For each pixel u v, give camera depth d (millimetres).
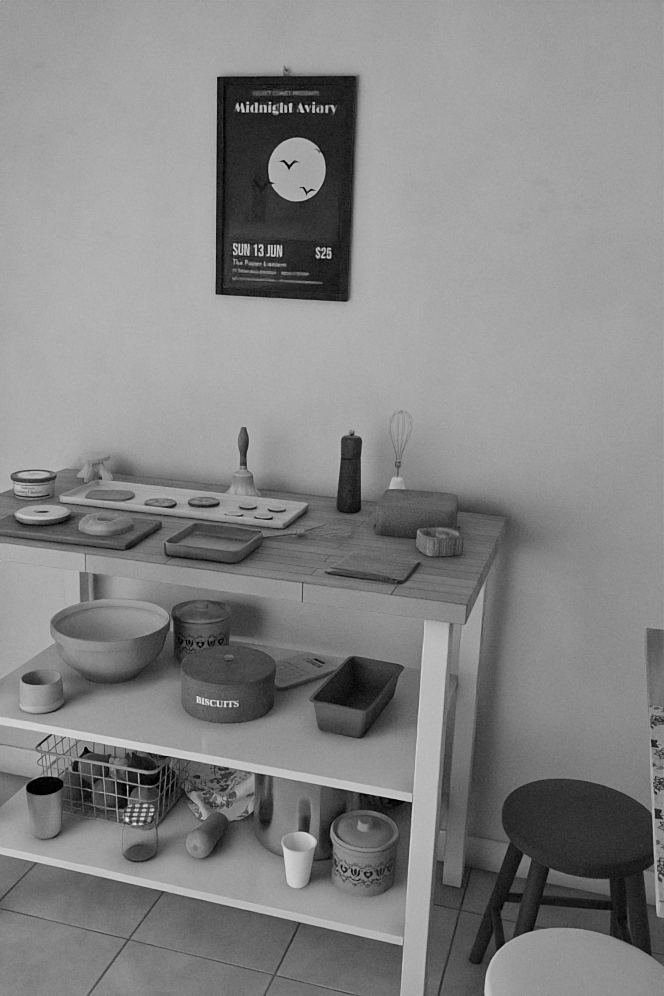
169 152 2243
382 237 2153
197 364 2343
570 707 2279
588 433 2126
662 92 1937
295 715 2054
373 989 2028
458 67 2031
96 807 2235
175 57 2190
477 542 1988
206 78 2181
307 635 2426
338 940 2165
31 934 2149
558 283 2073
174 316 2332
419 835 1796
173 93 2210
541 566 2222
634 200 1995
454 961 2116
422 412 2217
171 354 2356
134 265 2330
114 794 2150
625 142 1976
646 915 1773
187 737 1947
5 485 2572
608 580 2187
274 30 2117
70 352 2430
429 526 1986
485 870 2427
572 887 2374
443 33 2024
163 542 1909
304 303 2236
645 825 1839
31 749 2746
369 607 1687
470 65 2024
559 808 1887
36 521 1925
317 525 2063
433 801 1772
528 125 2019
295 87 2125
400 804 2249
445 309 2151
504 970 1456
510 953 1491
